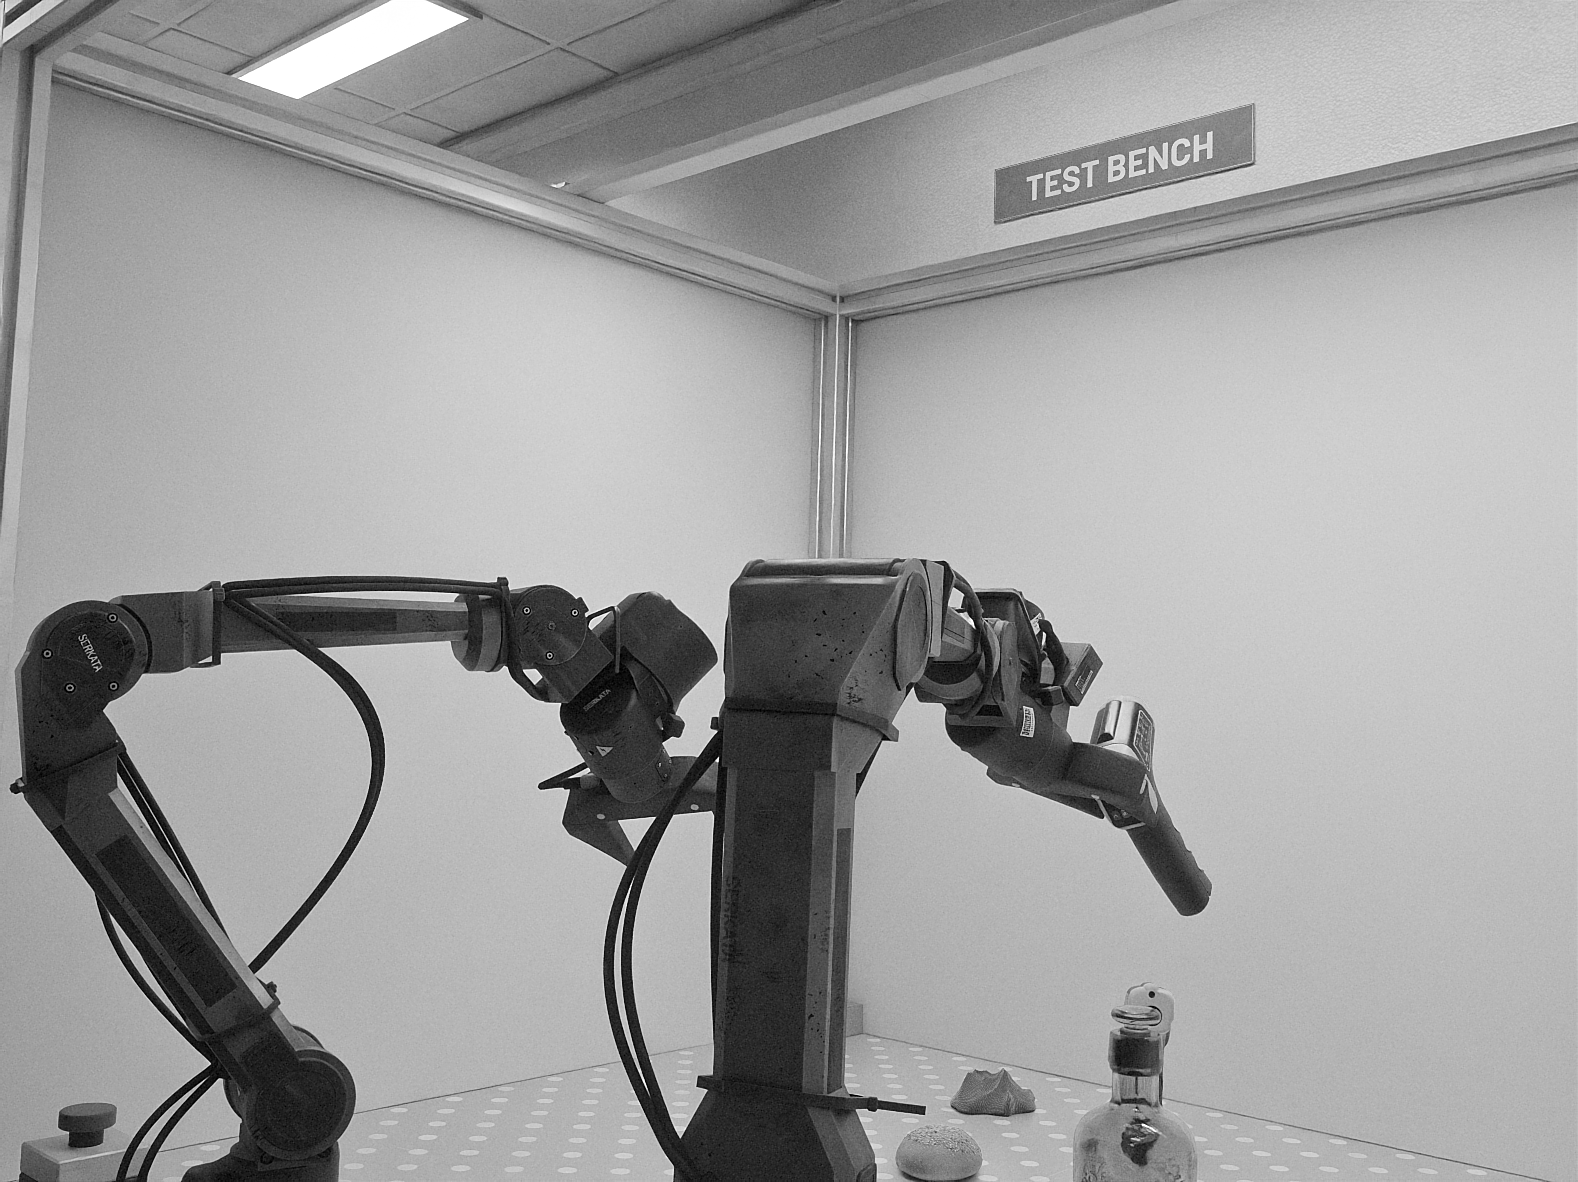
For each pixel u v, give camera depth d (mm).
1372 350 1509
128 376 1310
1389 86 2304
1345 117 2346
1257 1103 1525
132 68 1291
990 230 2780
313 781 1425
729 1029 641
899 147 2942
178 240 1348
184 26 3318
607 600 1698
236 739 1371
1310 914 1504
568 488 1662
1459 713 1424
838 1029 649
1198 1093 1568
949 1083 1632
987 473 1814
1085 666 1070
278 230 1419
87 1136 1134
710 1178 633
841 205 3031
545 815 1623
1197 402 1634
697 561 1802
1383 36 2317
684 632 1028
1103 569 1696
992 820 1769
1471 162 1426
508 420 1606
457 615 959
